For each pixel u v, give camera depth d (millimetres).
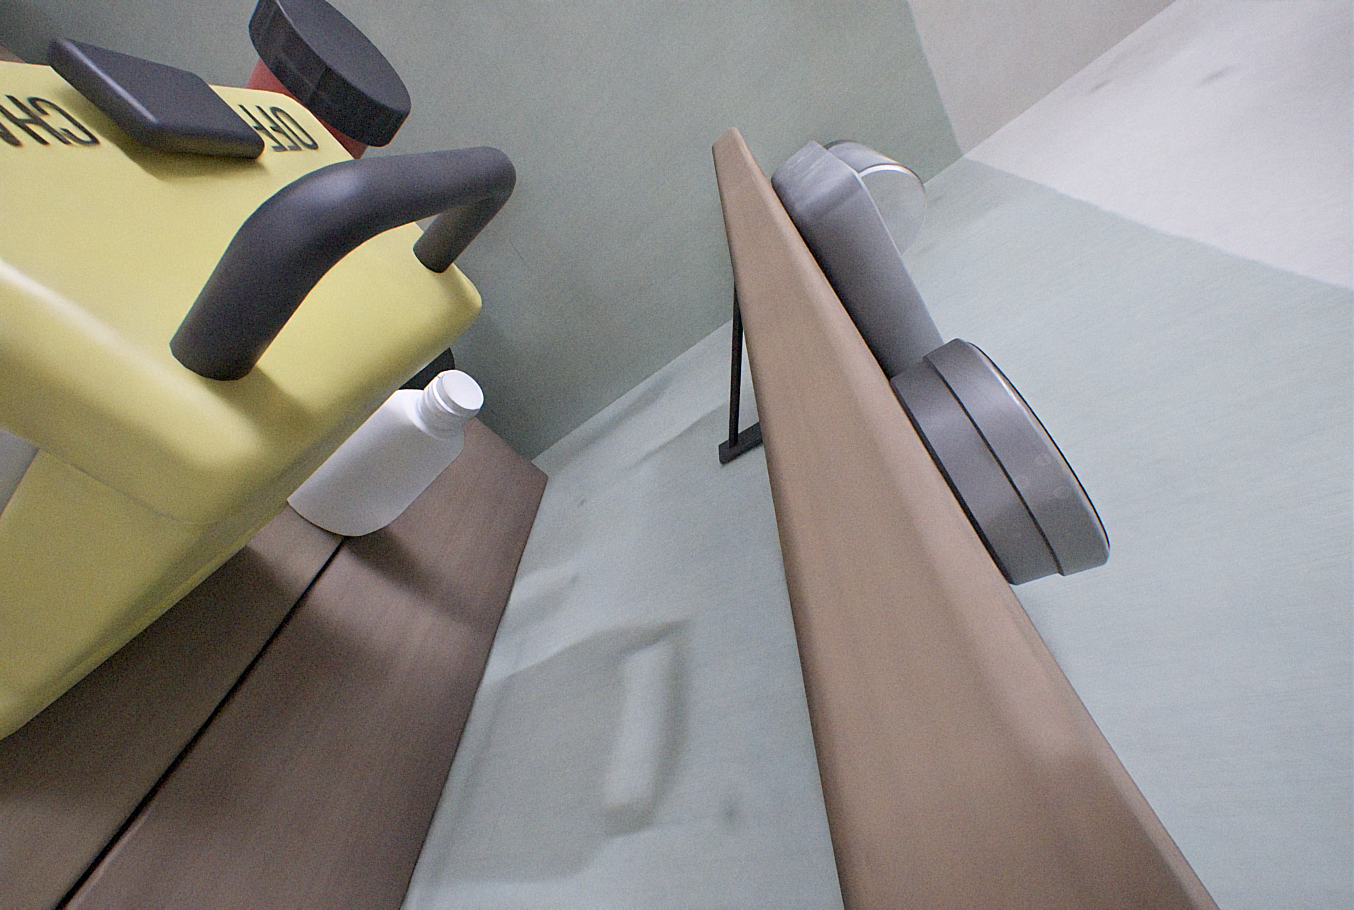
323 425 95
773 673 186
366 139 208
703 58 317
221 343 76
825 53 313
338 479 254
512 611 353
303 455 93
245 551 248
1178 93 245
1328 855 94
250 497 90
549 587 340
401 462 244
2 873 165
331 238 69
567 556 351
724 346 403
